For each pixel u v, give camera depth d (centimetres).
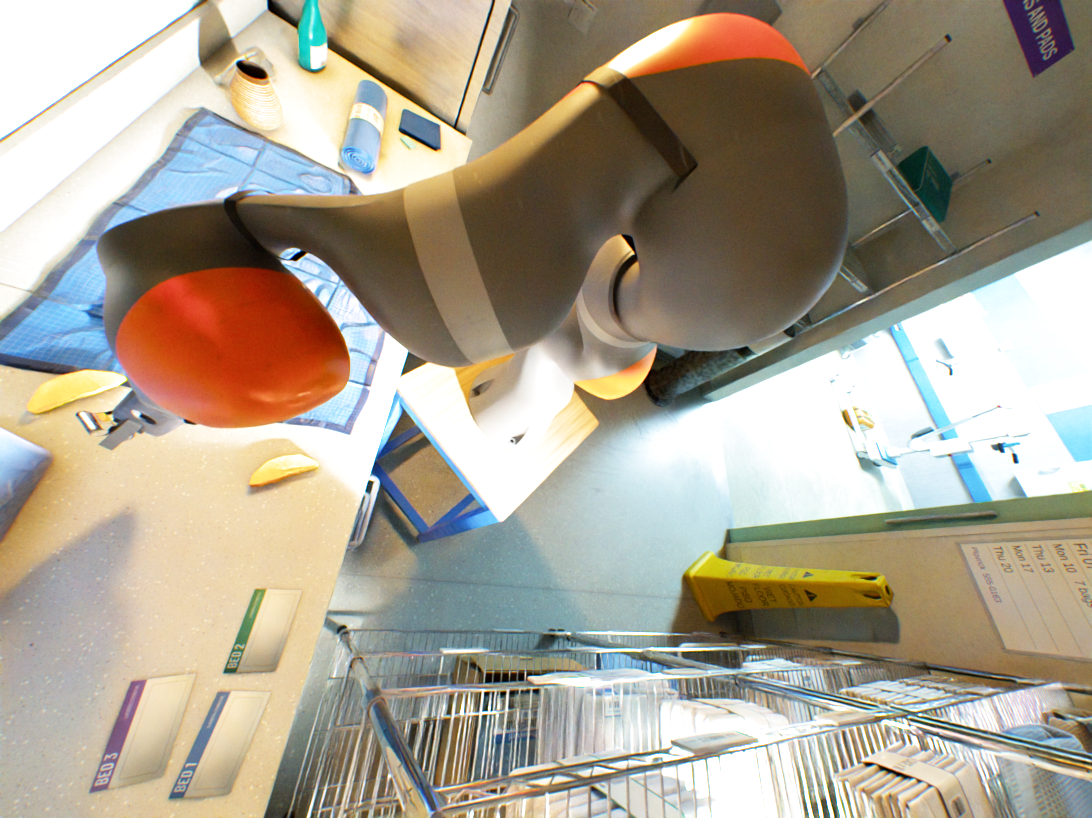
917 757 55.4
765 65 20.7
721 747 42.8
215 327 22.1
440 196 21.6
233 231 24.7
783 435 354.3
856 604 159.2
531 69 161.1
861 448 450.1
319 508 62.2
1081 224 153.4
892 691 108.8
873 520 188.6
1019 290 417.6
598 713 82.5
